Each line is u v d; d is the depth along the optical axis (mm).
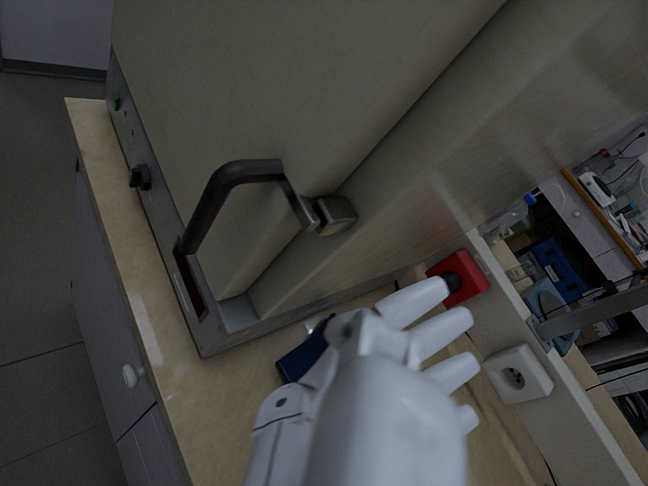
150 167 448
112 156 527
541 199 2976
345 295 536
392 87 178
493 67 176
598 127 339
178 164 372
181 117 349
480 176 283
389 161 230
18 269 1067
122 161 532
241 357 473
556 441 577
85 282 793
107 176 506
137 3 386
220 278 344
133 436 690
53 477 871
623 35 169
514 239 2713
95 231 613
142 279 457
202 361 444
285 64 225
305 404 104
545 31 157
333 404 60
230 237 316
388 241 335
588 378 951
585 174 2146
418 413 50
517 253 2865
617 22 153
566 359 939
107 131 545
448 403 55
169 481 535
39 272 1094
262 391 464
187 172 359
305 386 115
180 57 330
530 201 974
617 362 2217
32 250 1114
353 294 574
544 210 2973
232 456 406
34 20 1286
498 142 226
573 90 206
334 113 202
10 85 1364
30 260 1097
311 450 58
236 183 225
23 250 1100
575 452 557
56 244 1163
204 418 411
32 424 903
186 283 418
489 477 589
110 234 465
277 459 86
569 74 181
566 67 171
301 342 535
